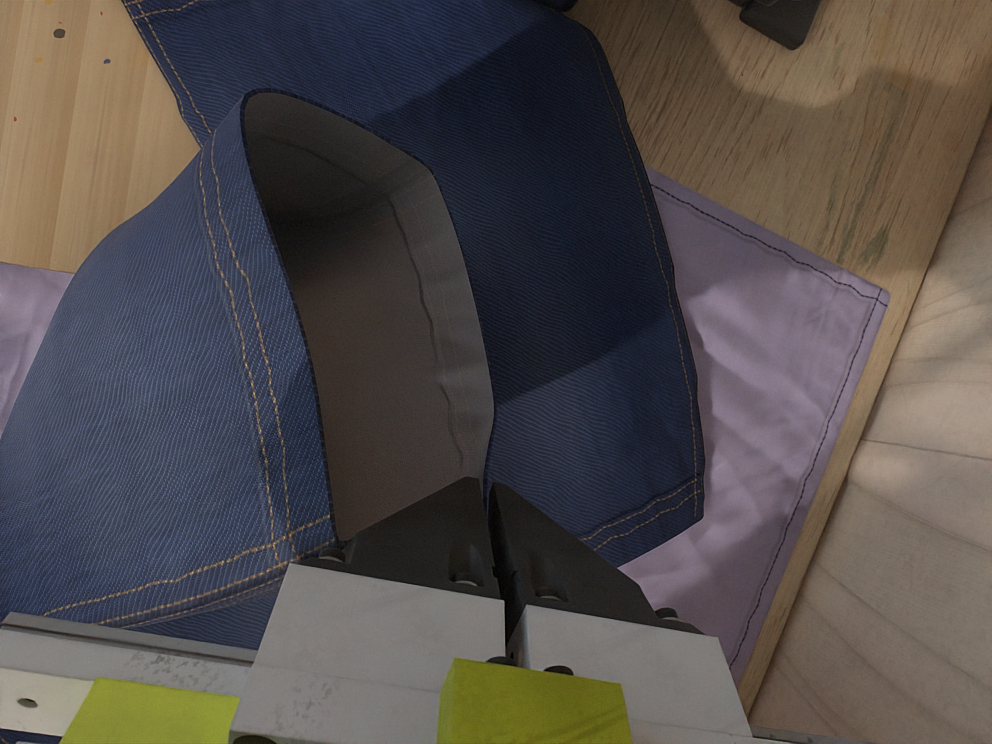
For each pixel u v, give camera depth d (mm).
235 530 144
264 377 146
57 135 231
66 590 164
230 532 144
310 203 213
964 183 311
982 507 233
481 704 87
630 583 140
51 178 231
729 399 286
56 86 231
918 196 302
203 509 150
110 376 170
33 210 230
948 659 221
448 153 255
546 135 262
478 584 128
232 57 238
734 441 287
